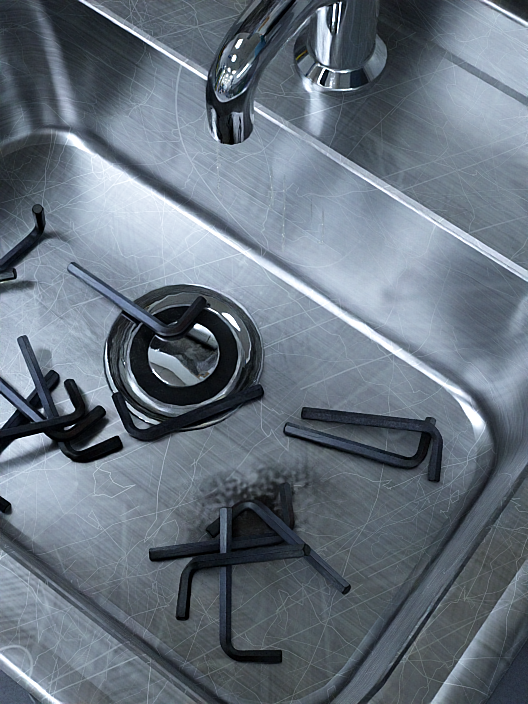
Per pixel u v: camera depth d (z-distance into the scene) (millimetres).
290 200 623
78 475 630
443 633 477
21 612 479
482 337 603
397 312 638
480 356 617
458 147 571
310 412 638
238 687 586
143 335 663
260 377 653
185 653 593
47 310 670
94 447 630
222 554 594
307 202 614
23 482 629
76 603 483
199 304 662
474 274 568
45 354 659
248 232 676
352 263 630
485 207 558
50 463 633
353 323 667
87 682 468
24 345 642
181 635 596
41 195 701
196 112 618
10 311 669
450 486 629
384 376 654
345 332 665
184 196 693
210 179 660
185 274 680
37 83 684
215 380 653
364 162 567
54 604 481
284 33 485
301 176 600
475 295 580
